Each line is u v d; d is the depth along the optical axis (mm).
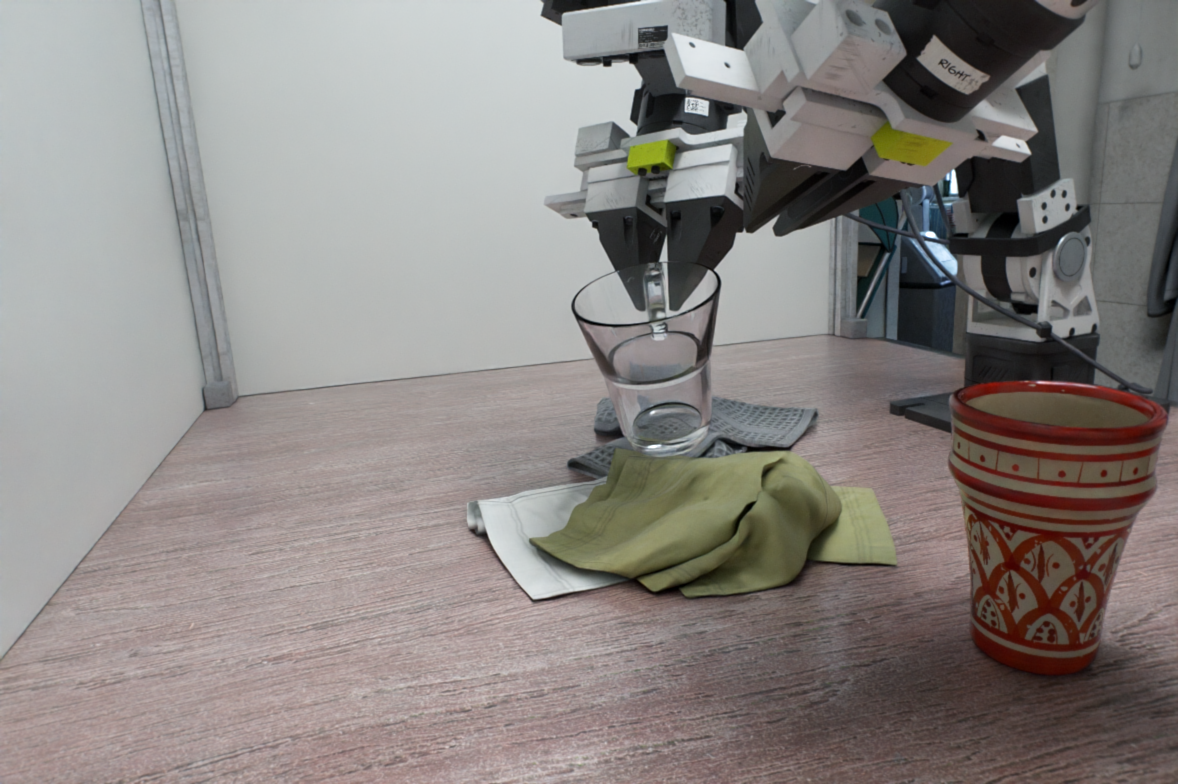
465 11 963
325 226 969
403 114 967
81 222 584
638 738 312
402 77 958
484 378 1012
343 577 467
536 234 1045
